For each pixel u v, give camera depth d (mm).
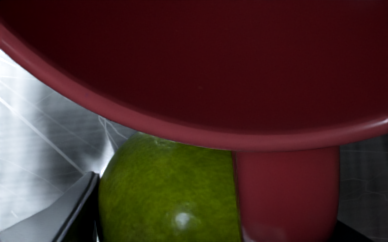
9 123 213
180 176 181
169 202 179
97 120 213
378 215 227
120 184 187
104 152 217
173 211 179
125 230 183
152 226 180
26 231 165
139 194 182
